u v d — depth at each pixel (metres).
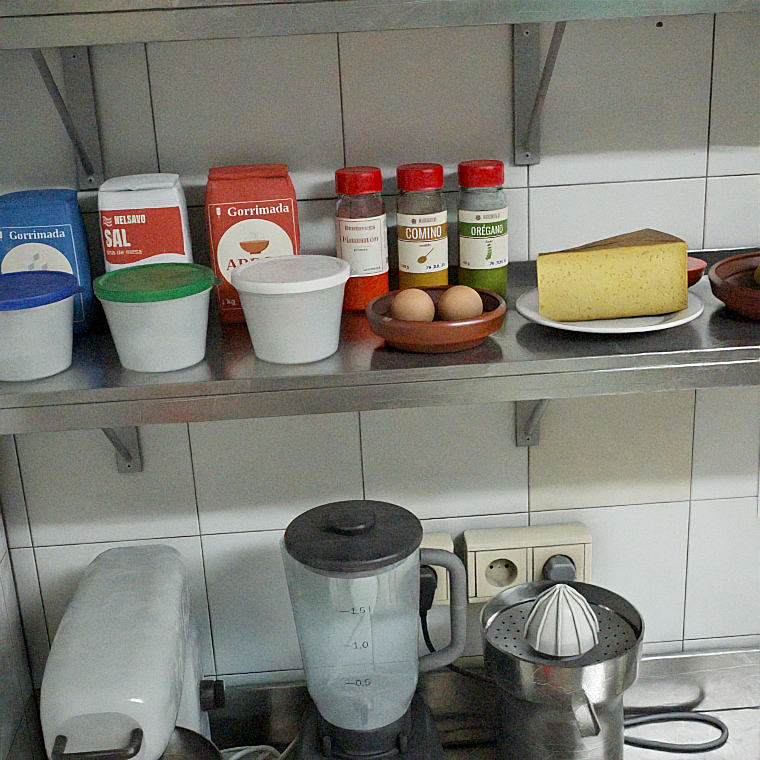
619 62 1.227
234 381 1.038
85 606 1.136
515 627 1.290
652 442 1.383
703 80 1.240
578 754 1.225
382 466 1.371
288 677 1.463
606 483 1.398
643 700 1.493
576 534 1.377
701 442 1.387
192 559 1.397
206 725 1.351
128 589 1.167
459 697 1.474
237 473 1.362
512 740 1.256
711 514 1.421
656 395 1.362
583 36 1.216
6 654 1.341
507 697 1.239
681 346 1.067
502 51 1.216
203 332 1.185
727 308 1.178
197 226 1.259
